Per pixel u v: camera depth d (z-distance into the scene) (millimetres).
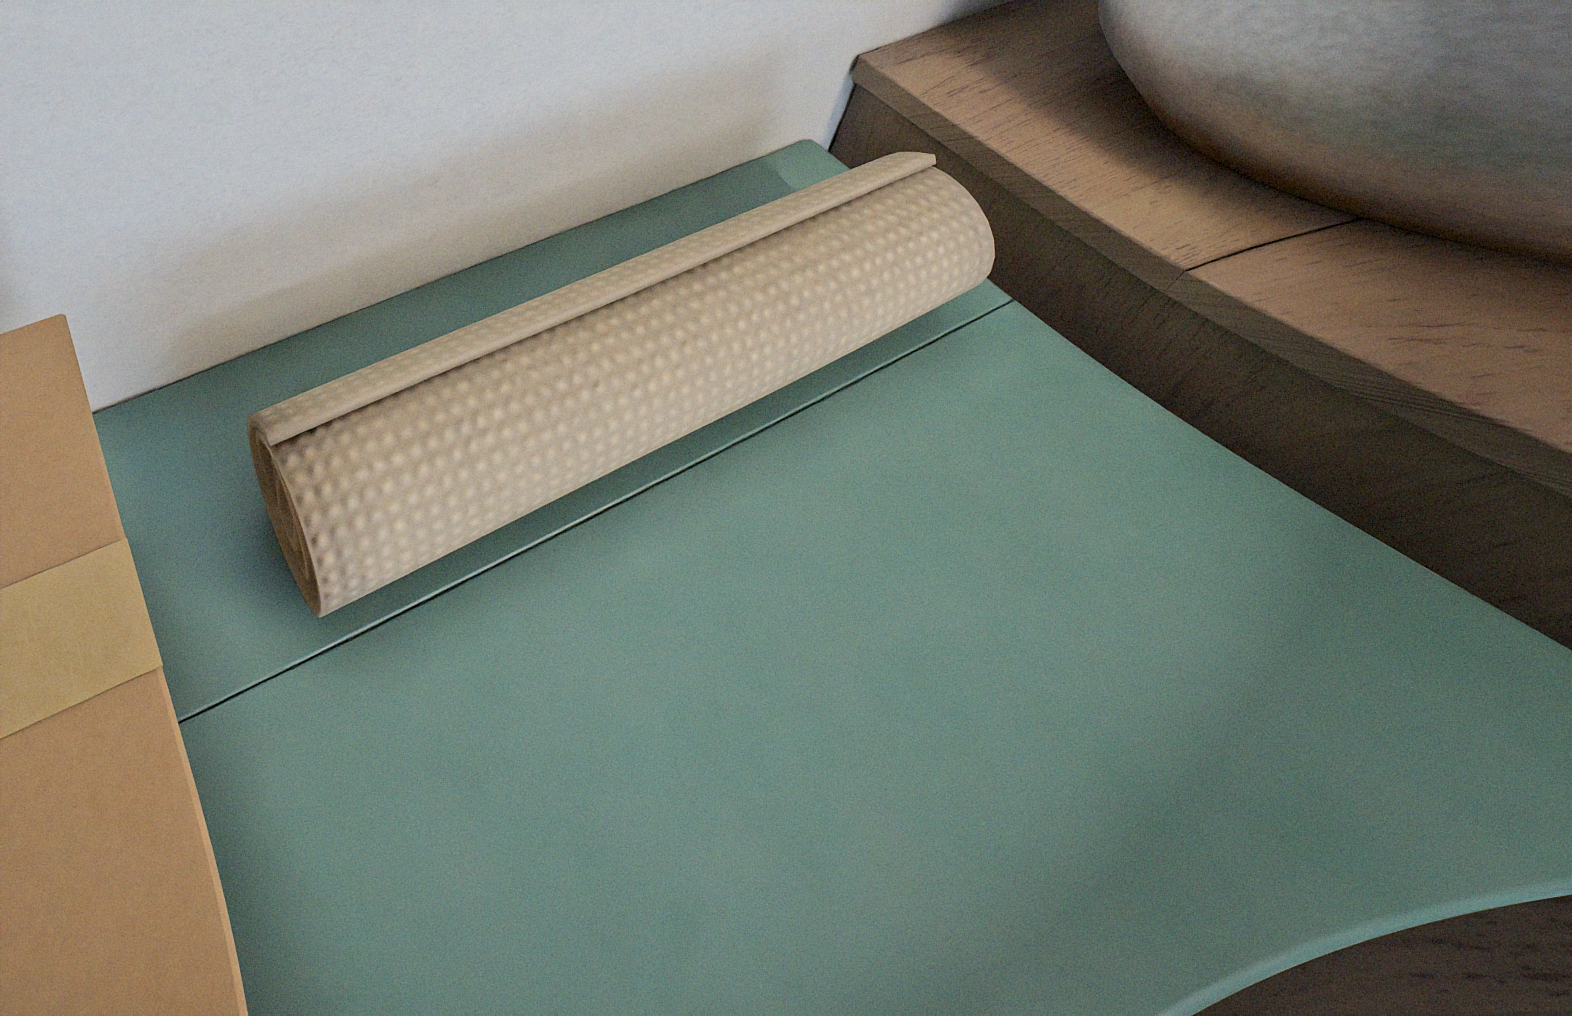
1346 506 621
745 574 547
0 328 560
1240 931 463
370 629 527
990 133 718
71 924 277
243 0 505
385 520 491
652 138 741
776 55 750
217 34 510
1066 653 521
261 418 522
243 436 618
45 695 320
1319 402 608
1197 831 481
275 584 546
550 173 710
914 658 513
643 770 473
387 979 419
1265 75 608
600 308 576
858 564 550
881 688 502
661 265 593
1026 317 684
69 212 534
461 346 548
